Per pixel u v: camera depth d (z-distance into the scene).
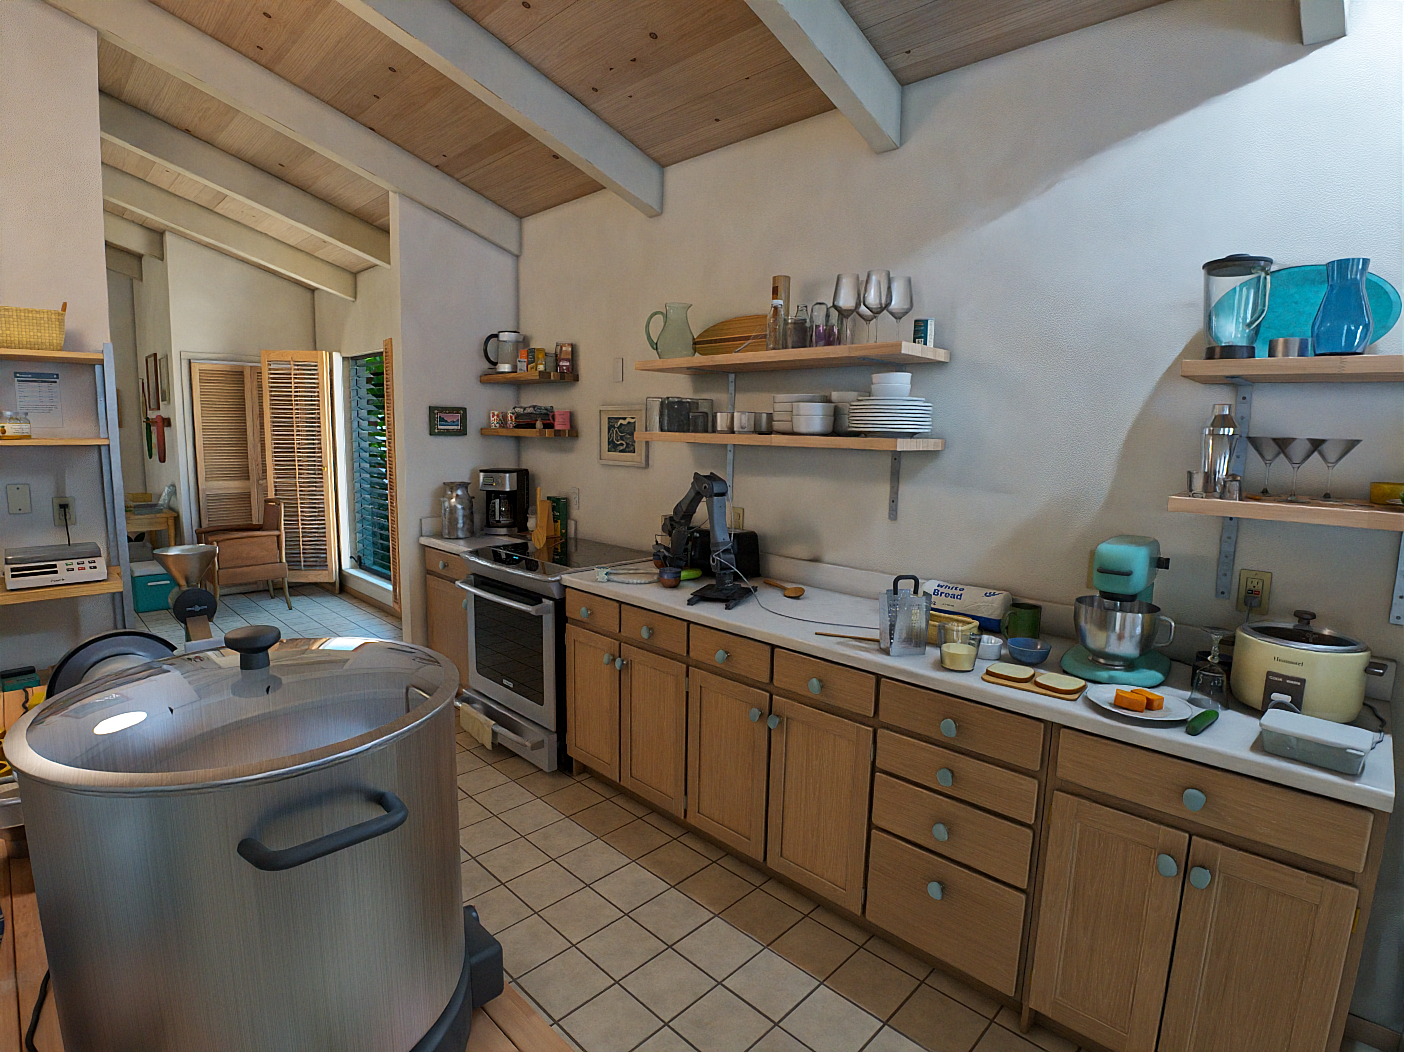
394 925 0.568
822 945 2.106
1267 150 1.736
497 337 4.016
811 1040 1.762
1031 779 1.686
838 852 2.114
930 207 2.381
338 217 4.486
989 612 2.206
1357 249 1.633
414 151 3.573
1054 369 2.152
